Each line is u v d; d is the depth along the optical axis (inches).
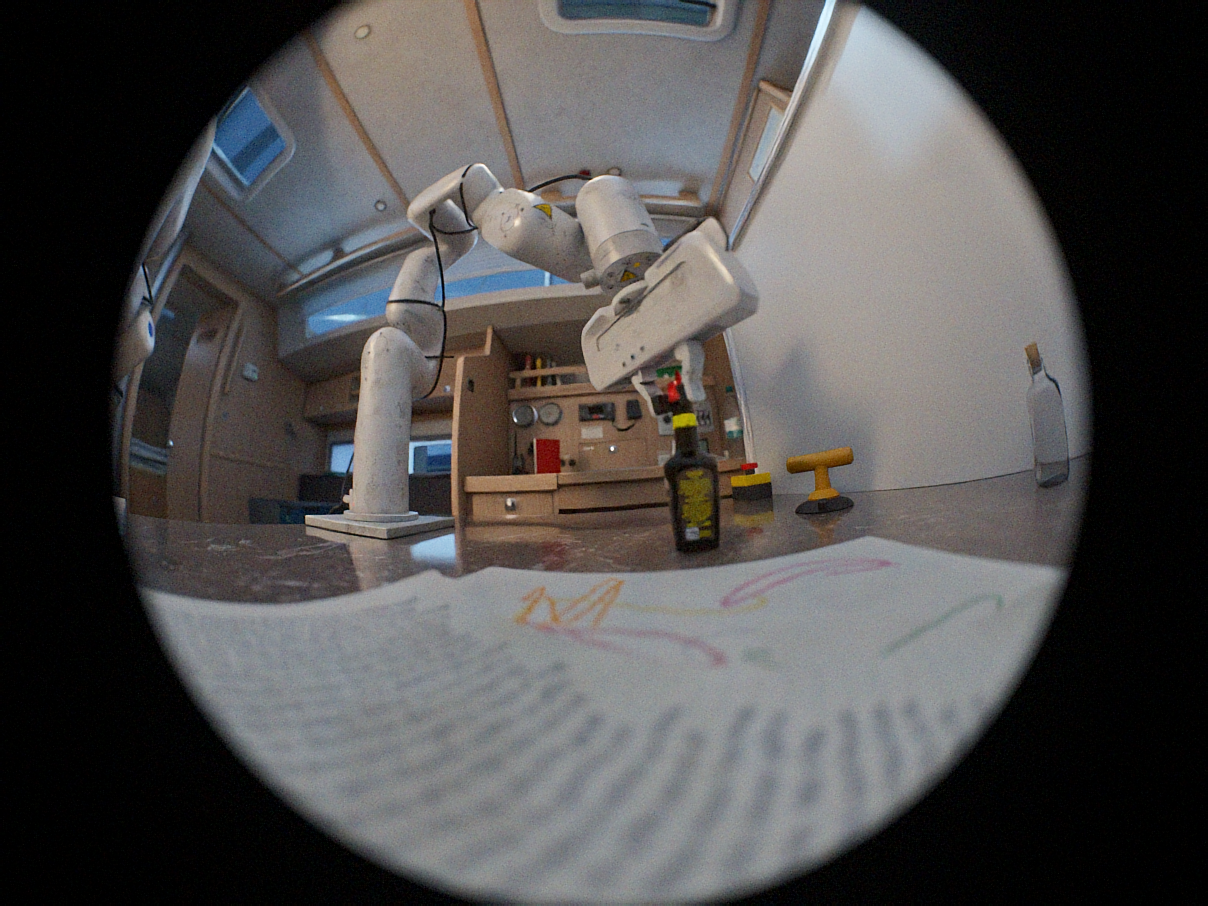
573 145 29.66
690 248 7.17
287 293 39.76
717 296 6.83
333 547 7.27
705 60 14.86
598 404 58.13
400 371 14.97
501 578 6.52
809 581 4.04
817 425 17.19
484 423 46.31
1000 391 3.59
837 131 7.49
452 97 18.04
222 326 25.54
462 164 29.44
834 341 14.56
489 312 48.24
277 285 35.69
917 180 4.50
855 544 5.06
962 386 5.74
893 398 10.27
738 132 25.43
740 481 22.30
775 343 21.60
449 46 10.20
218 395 25.61
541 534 14.19
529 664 2.71
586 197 9.74
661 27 10.74
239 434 32.56
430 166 27.97
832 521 8.17
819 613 2.85
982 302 3.74
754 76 15.39
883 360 10.70
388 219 34.92
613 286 10.69
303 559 5.06
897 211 6.72
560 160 32.10
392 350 14.52
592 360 12.44
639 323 9.63
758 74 14.87
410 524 12.55
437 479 51.40
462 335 52.37
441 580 5.11
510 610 4.51
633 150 30.87
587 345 12.39
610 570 7.25
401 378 15.06
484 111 21.66
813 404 17.51
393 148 22.34
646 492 36.91
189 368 18.93
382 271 43.21
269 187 14.57
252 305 33.10
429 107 18.30
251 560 3.33
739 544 8.23
